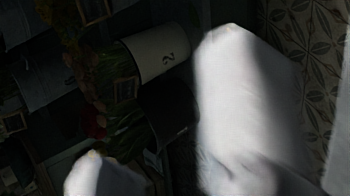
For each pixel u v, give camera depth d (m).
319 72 1.719
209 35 1.803
